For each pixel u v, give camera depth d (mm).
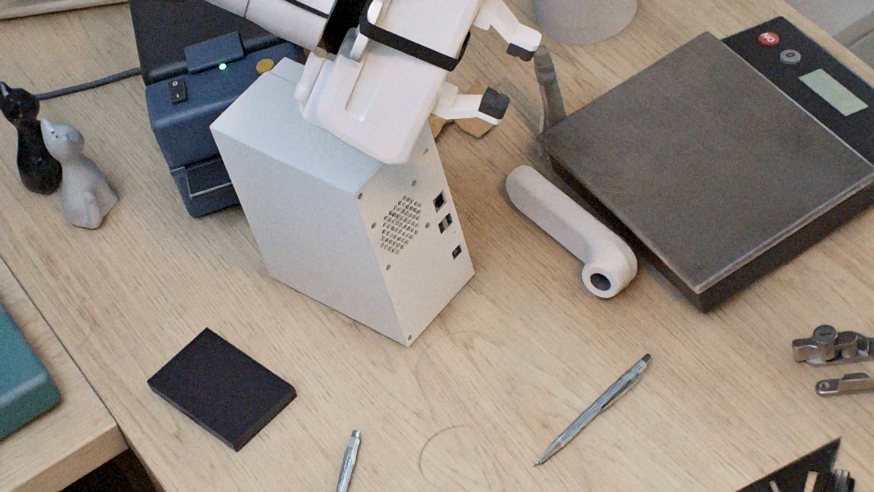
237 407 1806
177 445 1809
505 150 1946
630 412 1727
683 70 1893
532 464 1715
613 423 1724
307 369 1831
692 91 1874
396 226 1744
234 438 1785
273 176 1757
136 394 1855
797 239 1771
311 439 1781
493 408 1760
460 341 1814
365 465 1751
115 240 1982
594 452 1709
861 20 2184
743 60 1886
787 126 1823
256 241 1872
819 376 1709
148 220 1990
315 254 1810
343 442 1772
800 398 1699
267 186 1778
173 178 1936
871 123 1831
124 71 2121
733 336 1753
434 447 1748
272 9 1468
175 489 1779
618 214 1803
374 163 1702
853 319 1737
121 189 2024
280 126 1754
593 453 1709
